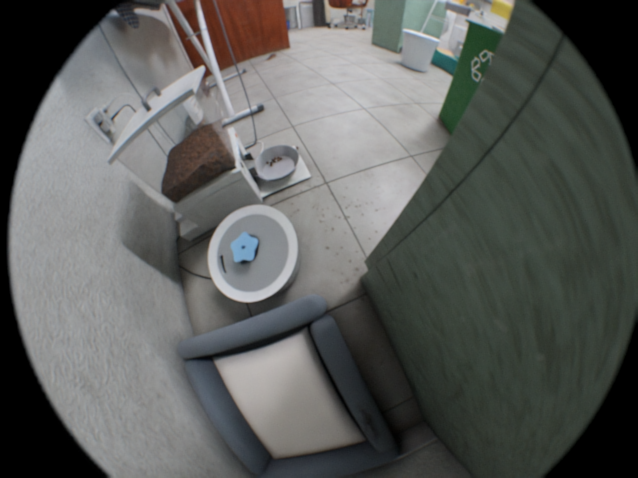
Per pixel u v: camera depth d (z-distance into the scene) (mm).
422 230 113
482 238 64
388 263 200
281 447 225
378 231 434
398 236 155
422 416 281
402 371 331
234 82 793
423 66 732
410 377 283
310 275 409
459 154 60
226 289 319
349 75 716
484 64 209
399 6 464
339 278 404
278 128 568
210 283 409
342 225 442
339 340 274
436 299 124
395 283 202
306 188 478
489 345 70
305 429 242
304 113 591
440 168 76
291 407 260
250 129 579
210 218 409
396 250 166
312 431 241
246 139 561
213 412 218
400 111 590
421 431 241
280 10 574
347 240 430
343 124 559
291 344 316
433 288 124
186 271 420
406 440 233
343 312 381
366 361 345
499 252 56
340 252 422
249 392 273
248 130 578
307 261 418
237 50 825
